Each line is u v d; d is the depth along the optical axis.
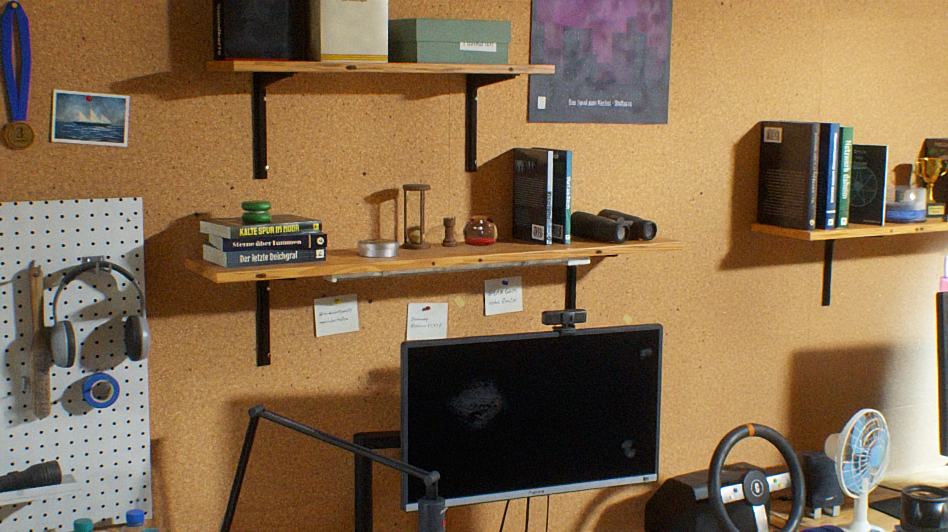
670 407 2.936
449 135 2.563
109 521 2.312
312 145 2.425
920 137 3.205
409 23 2.356
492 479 2.400
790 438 3.132
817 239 2.815
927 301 3.300
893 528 2.927
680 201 2.867
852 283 3.161
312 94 2.410
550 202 2.540
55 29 2.171
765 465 3.104
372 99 2.471
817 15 2.986
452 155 2.572
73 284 2.222
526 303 2.707
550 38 2.641
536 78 2.636
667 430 2.941
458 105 2.563
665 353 2.907
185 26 2.277
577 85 2.689
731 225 2.948
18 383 2.200
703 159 2.882
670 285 2.887
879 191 2.930
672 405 2.938
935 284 3.305
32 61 2.160
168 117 2.285
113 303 2.261
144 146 2.271
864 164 2.943
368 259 2.337
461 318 2.635
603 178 2.758
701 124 2.866
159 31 2.256
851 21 3.040
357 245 2.386
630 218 2.652
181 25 2.273
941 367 2.833
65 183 2.214
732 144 2.917
